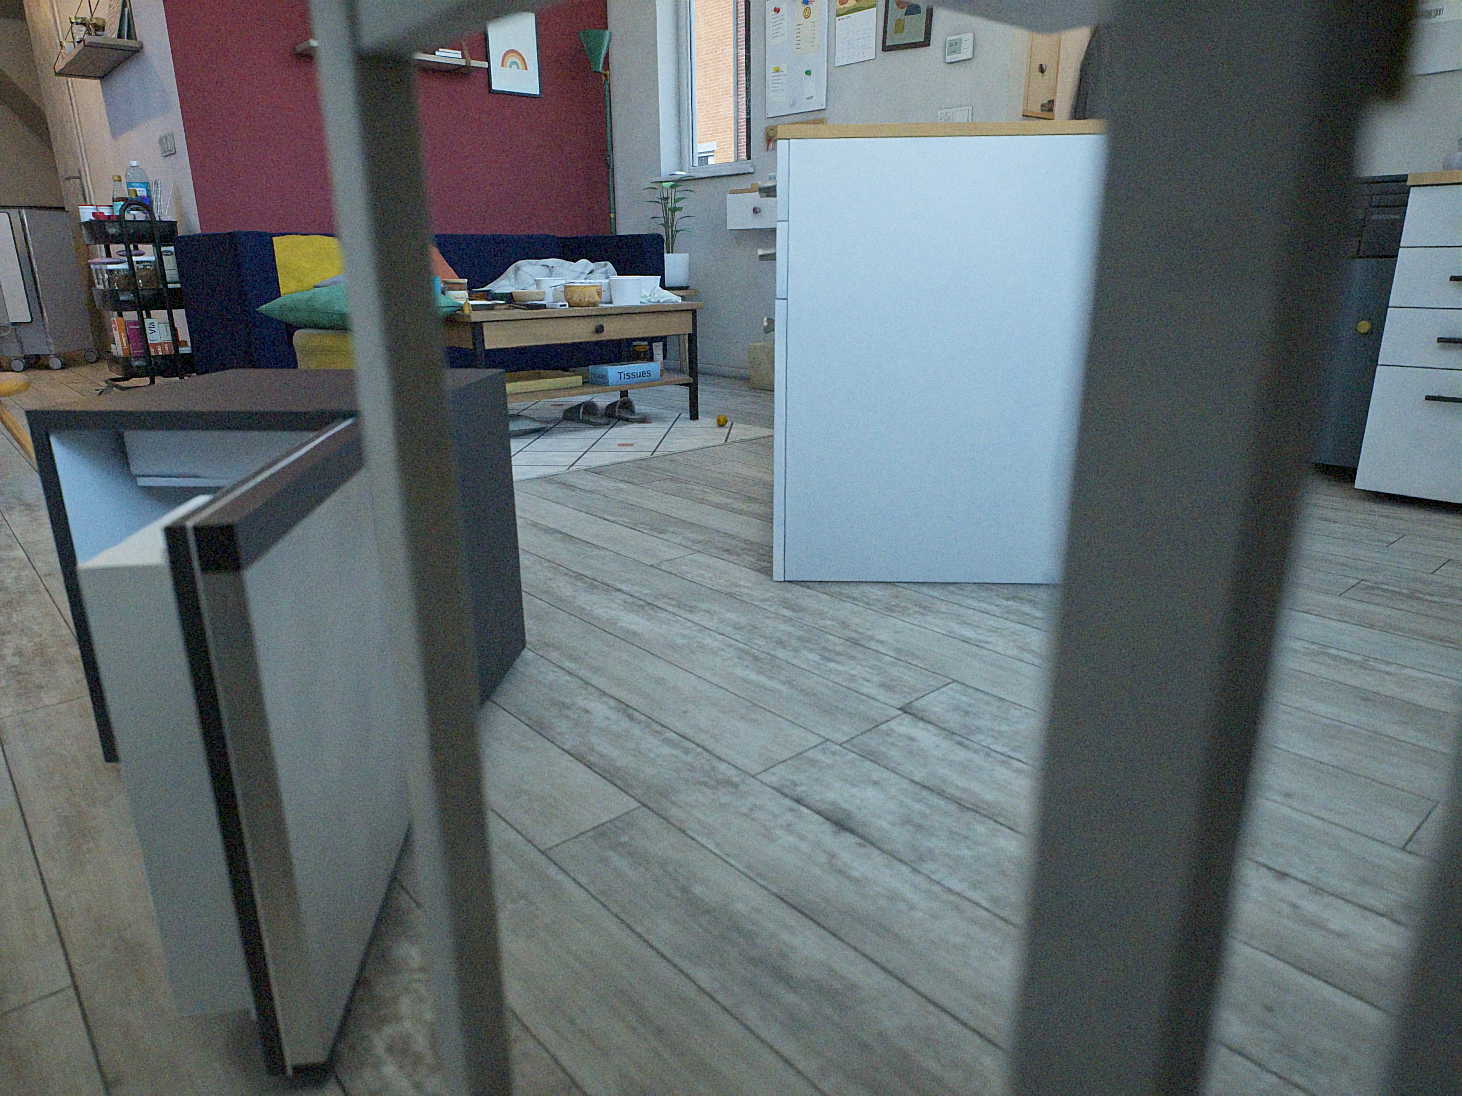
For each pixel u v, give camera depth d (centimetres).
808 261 160.3
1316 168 11.2
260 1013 67.2
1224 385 12.3
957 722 123.7
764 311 452.8
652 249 433.1
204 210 394.8
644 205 504.2
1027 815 103.1
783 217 158.6
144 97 419.3
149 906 90.1
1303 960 81.6
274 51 399.2
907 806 105.0
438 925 40.4
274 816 62.9
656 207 497.1
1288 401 12.2
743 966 81.7
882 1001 77.7
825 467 170.5
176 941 68.6
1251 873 93.1
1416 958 11.6
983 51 342.5
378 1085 70.3
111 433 110.9
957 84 352.9
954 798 106.5
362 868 80.5
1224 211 11.8
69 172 571.2
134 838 100.7
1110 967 15.4
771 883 92.4
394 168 31.2
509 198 481.7
